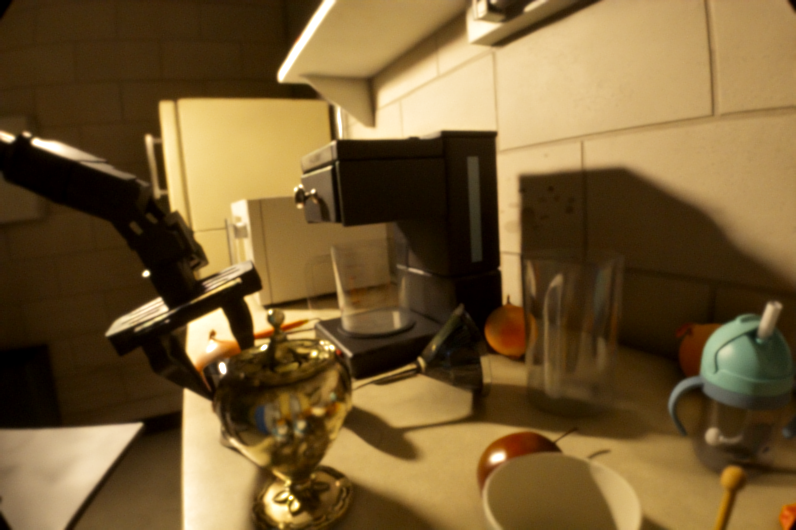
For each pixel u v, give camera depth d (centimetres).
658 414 40.8
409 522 29.9
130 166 187.3
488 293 64.8
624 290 59.5
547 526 23.7
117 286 190.6
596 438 38.2
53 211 173.5
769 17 35.8
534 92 69.6
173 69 190.4
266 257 95.7
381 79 121.1
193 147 138.6
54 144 33.0
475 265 62.9
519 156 75.3
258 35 206.9
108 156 182.1
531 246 75.8
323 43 94.7
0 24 146.5
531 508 23.6
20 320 170.8
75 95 171.5
